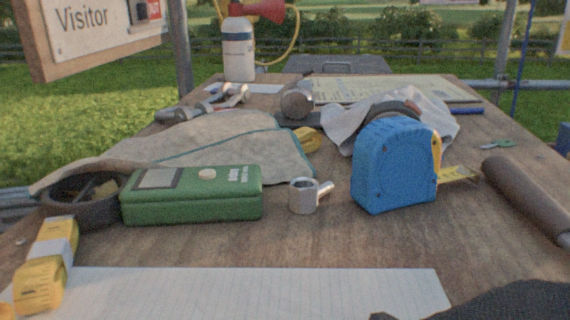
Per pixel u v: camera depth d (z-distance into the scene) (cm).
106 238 34.4
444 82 84.7
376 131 35.7
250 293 27.8
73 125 1147.9
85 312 26.4
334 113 63.4
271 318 25.7
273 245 33.2
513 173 39.5
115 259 31.8
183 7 112.9
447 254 31.8
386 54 2116.1
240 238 34.2
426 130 36.0
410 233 34.5
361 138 36.6
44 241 29.8
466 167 42.9
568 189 41.5
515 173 39.4
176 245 33.4
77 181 39.1
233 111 57.8
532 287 26.8
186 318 25.8
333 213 37.7
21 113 1256.4
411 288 28.1
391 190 36.9
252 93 80.2
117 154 47.3
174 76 1744.0
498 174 40.4
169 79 1693.4
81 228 34.4
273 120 57.4
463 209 38.1
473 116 64.6
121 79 1720.1
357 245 33.0
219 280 29.1
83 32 54.2
